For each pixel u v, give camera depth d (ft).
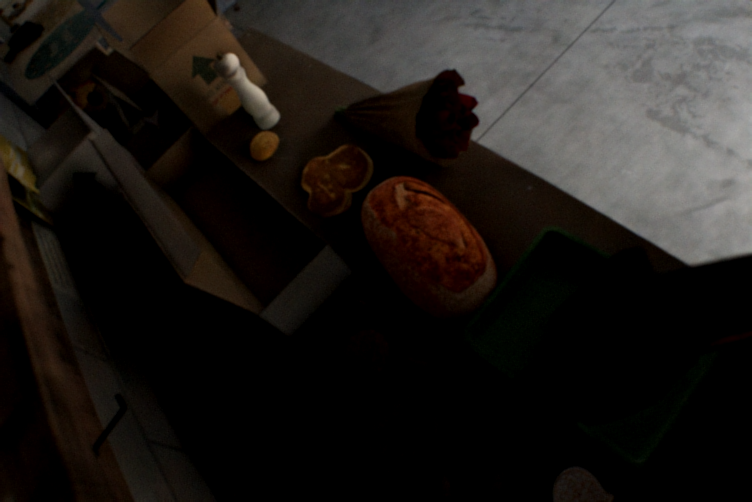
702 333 0.964
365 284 2.944
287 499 2.484
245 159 3.920
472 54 7.877
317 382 2.752
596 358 1.145
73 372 2.374
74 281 3.426
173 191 4.013
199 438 2.854
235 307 3.229
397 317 2.764
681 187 5.528
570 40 7.262
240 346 3.065
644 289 1.023
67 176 3.650
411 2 9.195
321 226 3.284
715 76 6.032
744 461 1.826
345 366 2.663
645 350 0.971
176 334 3.312
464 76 7.697
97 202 3.919
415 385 2.539
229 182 3.837
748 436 1.861
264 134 3.795
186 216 3.708
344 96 3.840
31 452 0.702
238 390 2.916
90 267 3.946
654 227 5.438
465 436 1.782
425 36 8.530
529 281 2.563
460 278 2.438
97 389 2.575
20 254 1.067
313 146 3.690
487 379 2.417
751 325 0.971
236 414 2.841
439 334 2.625
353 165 3.184
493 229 2.803
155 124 4.456
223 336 3.152
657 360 0.942
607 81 6.645
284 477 2.549
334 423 2.598
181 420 2.962
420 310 2.733
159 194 3.483
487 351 2.466
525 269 2.528
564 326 1.241
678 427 1.988
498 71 7.486
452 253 2.465
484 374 2.434
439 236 2.500
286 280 3.161
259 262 3.321
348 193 3.218
